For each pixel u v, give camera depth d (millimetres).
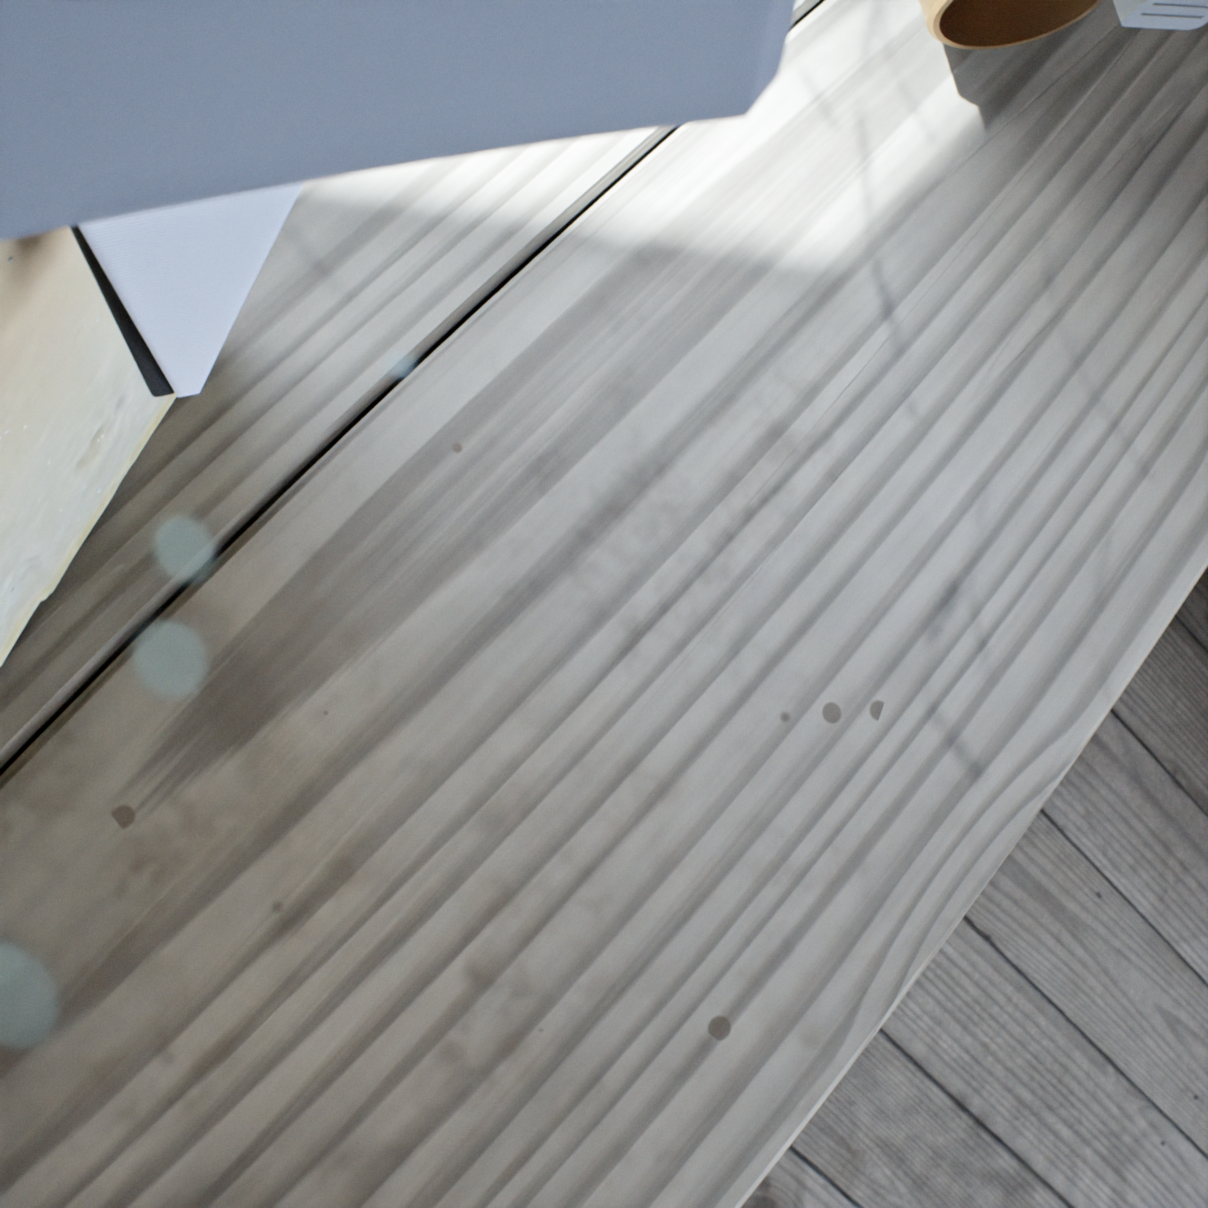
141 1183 182
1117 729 1276
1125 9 196
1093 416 251
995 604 238
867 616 230
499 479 215
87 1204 179
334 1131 191
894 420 238
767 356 233
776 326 234
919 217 247
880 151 247
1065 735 237
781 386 232
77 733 190
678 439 225
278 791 197
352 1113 192
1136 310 259
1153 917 1254
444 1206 194
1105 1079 1211
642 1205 202
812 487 231
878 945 221
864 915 221
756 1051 212
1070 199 259
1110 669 243
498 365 218
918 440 239
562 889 207
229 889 193
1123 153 265
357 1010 195
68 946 185
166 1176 183
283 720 199
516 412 218
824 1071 214
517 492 216
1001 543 240
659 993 209
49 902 185
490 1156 197
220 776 195
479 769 207
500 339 219
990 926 1202
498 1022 201
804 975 216
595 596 217
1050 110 261
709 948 212
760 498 228
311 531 205
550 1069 202
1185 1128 1228
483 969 202
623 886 210
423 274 217
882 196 245
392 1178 192
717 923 213
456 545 211
